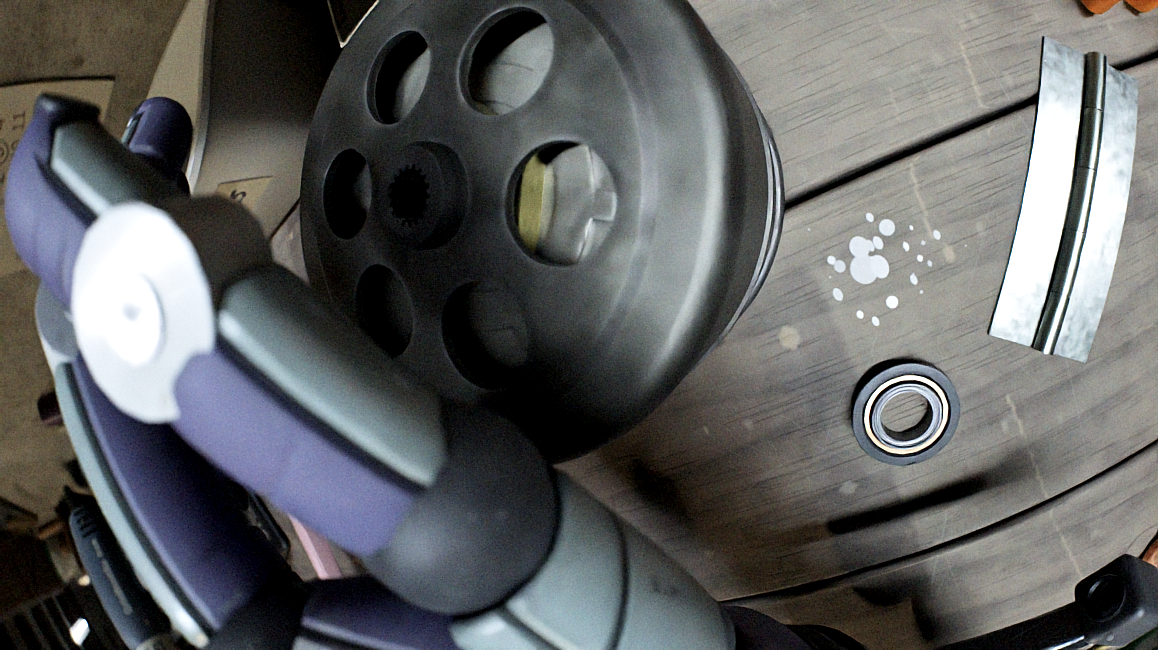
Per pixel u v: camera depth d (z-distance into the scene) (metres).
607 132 0.066
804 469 0.153
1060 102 0.108
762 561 0.164
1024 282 0.123
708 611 0.056
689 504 0.167
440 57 0.071
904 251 0.133
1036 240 0.119
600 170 0.081
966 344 0.132
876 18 0.120
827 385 0.146
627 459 0.169
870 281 0.137
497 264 0.075
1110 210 0.110
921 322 0.135
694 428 0.160
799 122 0.133
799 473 0.154
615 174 0.067
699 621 0.051
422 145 0.069
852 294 0.139
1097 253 0.114
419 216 0.071
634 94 0.064
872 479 0.148
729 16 0.131
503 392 0.080
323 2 0.171
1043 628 0.072
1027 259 0.121
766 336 0.148
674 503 0.168
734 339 0.151
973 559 0.144
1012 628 0.077
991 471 0.137
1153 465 0.118
